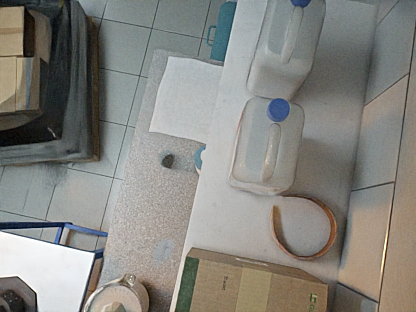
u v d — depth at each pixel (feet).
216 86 4.526
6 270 4.011
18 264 4.021
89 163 7.415
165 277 4.171
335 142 2.778
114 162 7.416
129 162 4.389
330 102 2.829
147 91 4.533
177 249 4.221
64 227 7.210
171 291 4.146
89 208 7.268
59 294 3.968
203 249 2.647
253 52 2.899
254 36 2.921
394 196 2.056
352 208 2.606
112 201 7.288
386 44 2.613
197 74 4.553
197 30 7.874
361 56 2.889
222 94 2.844
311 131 2.792
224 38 5.658
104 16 7.937
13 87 5.596
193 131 4.431
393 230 1.987
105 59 7.776
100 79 7.704
